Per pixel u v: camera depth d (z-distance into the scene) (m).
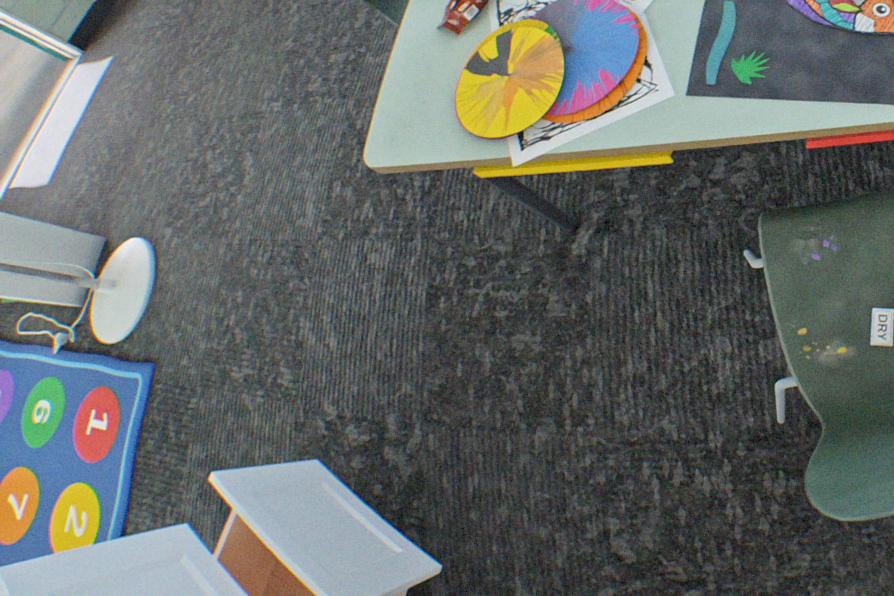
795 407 1.052
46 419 0.688
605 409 1.021
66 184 1.075
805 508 0.945
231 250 1.072
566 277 1.159
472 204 1.227
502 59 0.686
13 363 0.728
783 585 0.857
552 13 0.737
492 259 1.163
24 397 0.695
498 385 1.019
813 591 0.853
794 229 0.864
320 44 1.454
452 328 1.070
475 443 0.945
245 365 0.922
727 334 1.122
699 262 1.198
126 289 0.917
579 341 1.090
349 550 0.596
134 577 0.328
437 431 0.944
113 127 1.222
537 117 0.642
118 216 1.054
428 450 0.918
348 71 1.404
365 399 0.949
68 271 0.856
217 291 1.004
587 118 0.661
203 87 1.344
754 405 1.050
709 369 1.083
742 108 0.679
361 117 1.326
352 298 1.068
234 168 1.202
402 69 0.690
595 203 1.251
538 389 1.027
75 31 1.358
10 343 0.756
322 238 1.134
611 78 0.684
